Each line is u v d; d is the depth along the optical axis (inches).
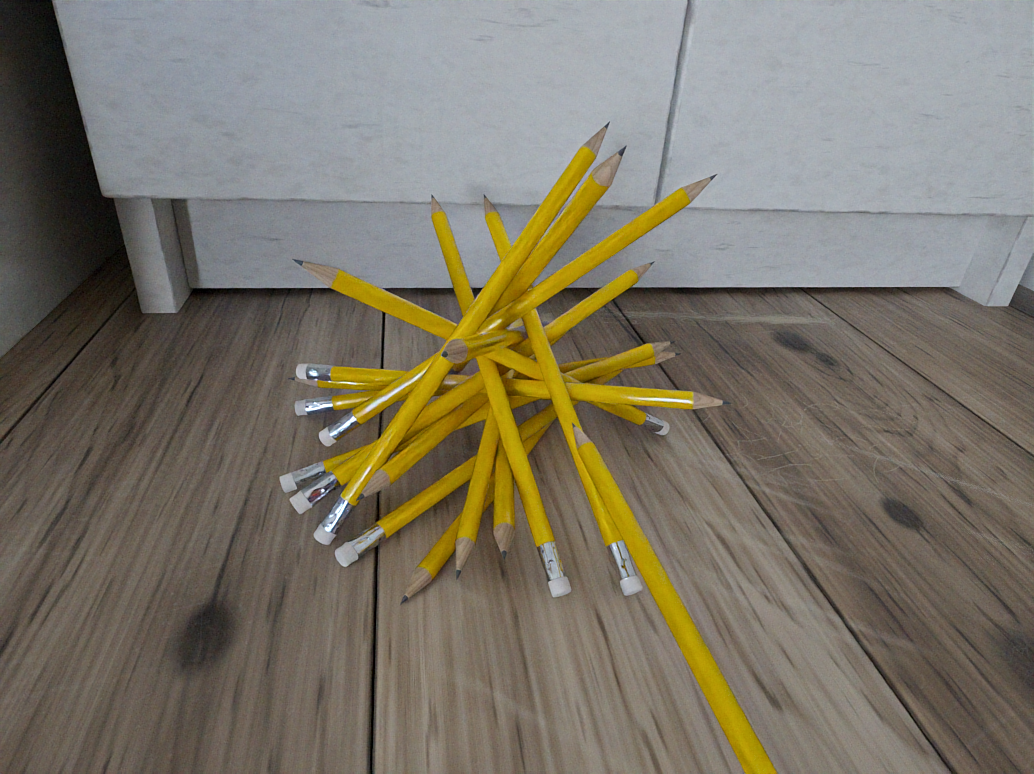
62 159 16.01
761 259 19.04
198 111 12.94
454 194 14.63
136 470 10.63
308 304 16.68
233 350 14.33
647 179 15.22
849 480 11.72
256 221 16.08
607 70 13.86
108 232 18.42
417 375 10.32
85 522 9.55
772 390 14.42
